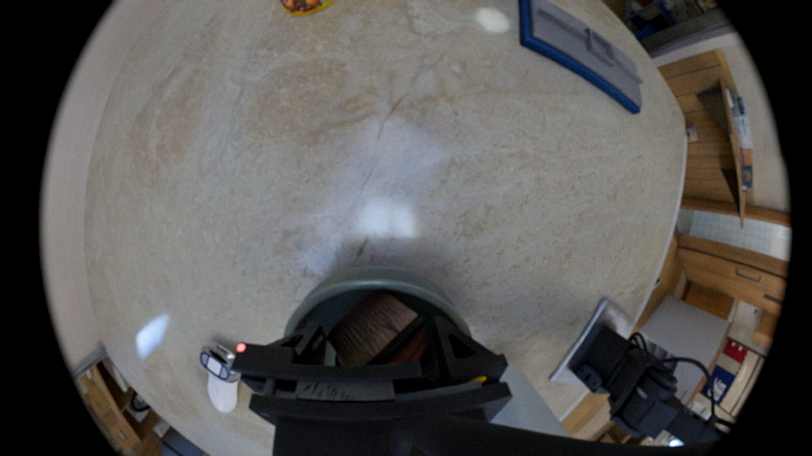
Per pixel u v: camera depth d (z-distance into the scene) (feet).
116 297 0.598
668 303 4.102
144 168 0.579
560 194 0.807
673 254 4.179
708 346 1.826
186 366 0.728
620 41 0.747
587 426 4.936
